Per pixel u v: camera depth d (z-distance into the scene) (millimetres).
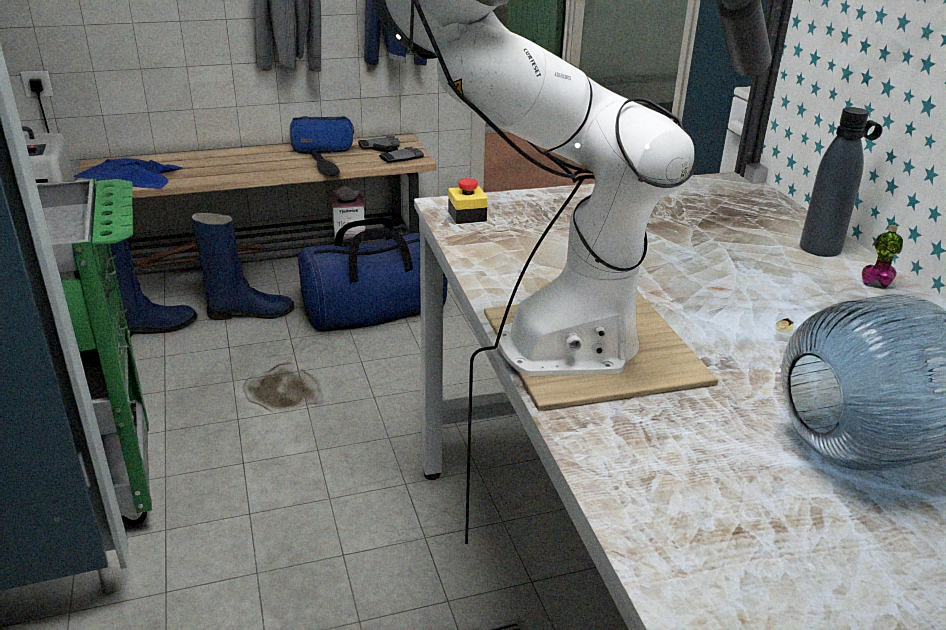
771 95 1924
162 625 1813
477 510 2132
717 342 1375
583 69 4669
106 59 2820
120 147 2973
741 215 1823
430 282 1923
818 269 1608
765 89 1923
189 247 3029
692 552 978
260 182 2833
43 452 1574
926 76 1494
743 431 1175
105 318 1733
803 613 905
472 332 2870
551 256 1634
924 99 1504
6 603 1855
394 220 3304
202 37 2874
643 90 4843
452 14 976
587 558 2001
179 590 1895
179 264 3251
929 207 1522
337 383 2597
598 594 1908
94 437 1629
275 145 3118
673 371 1279
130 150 2988
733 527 1014
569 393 1225
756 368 1311
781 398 1244
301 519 2093
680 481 1083
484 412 2156
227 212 3205
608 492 1063
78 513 1664
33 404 1520
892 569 961
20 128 1364
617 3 4538
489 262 1607
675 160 1074
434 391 2081
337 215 3099
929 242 1531
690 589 931
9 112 1301
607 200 1150
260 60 2897
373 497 2166
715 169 3377
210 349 2747
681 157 1077
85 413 1582
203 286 3111
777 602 917
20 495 1602
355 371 2655
